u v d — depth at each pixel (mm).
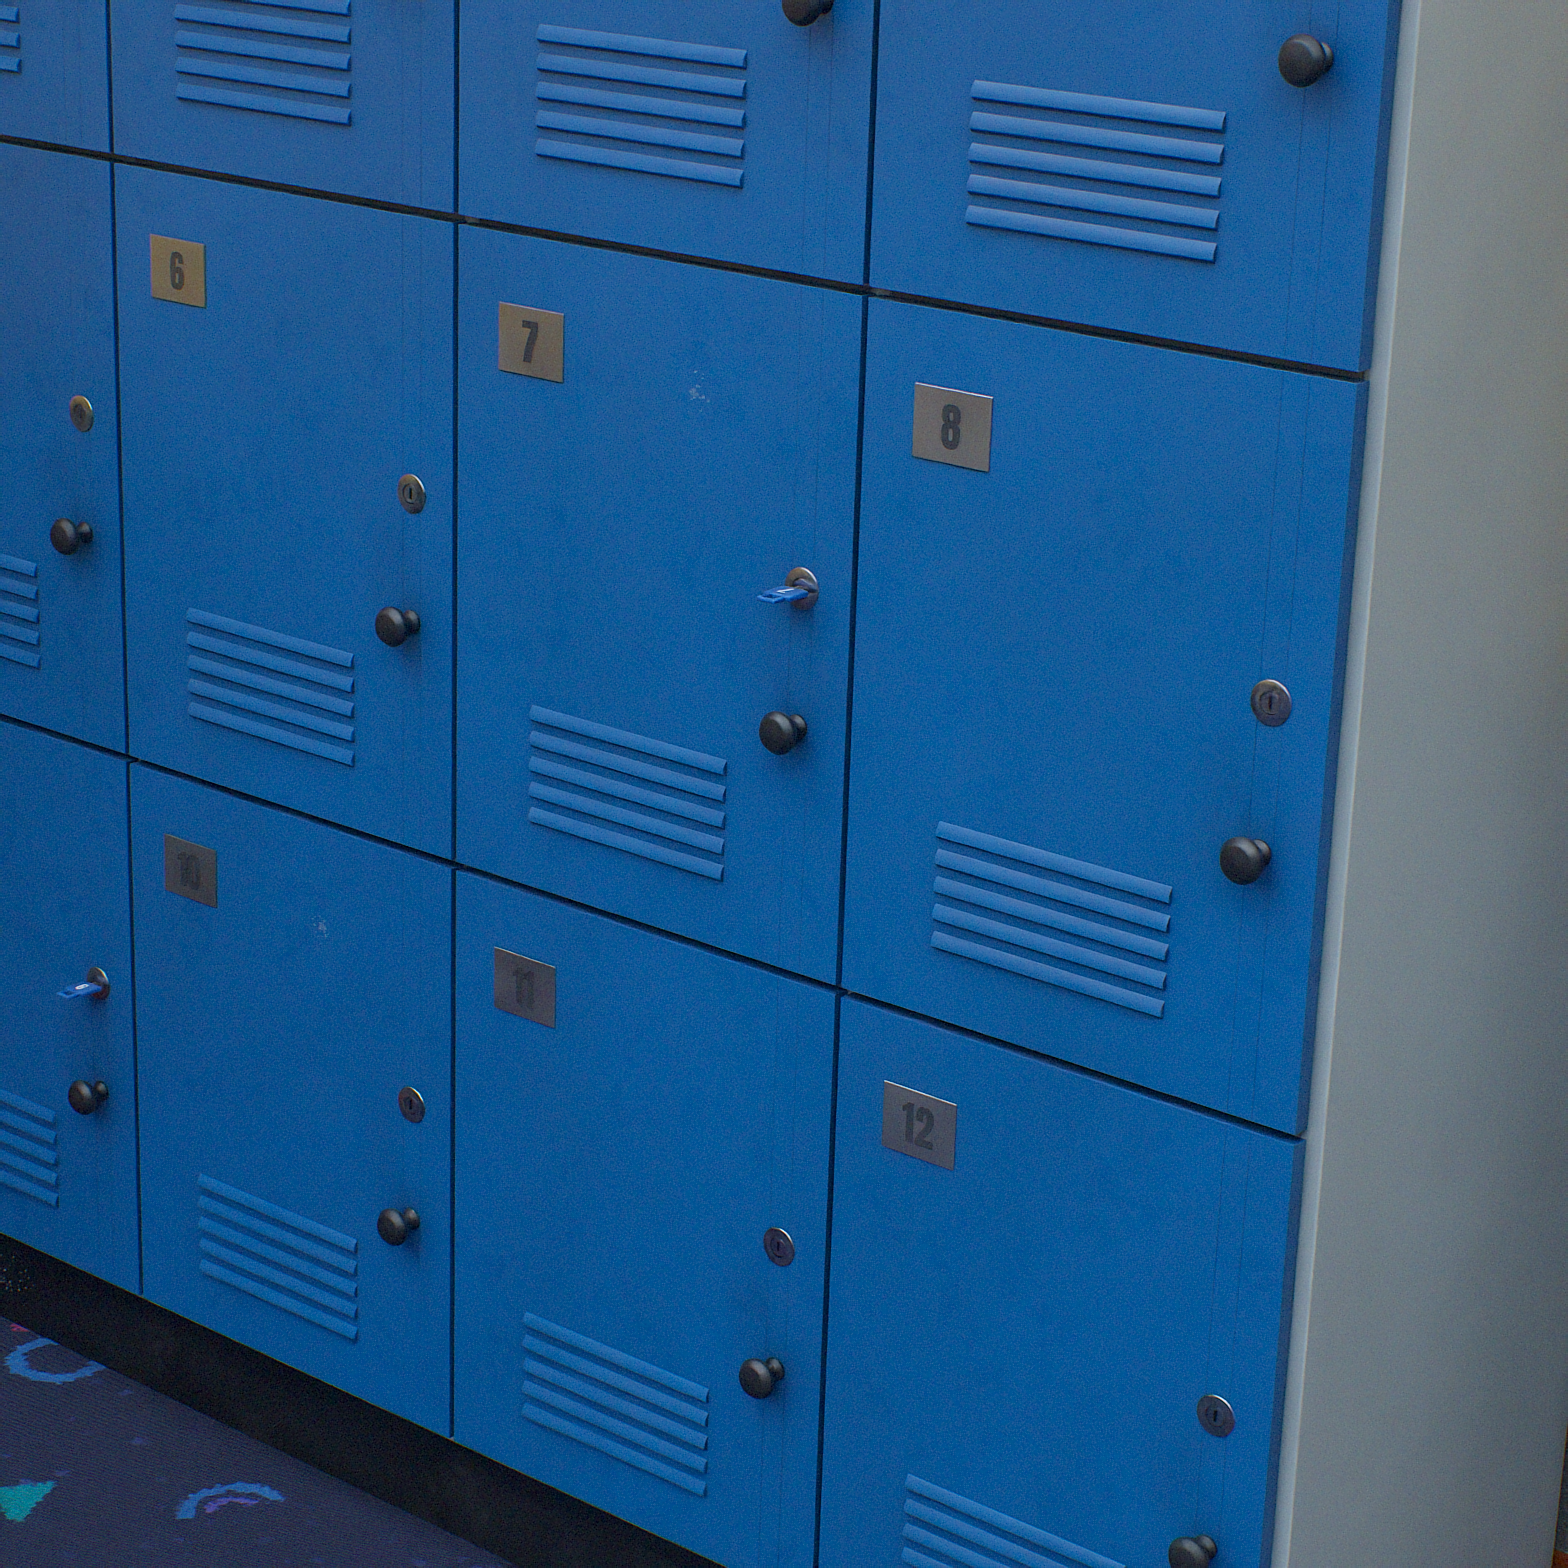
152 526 3211
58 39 3147
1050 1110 2694
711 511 2779
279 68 2977
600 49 2745
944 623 2656
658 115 2721
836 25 2598
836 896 2784
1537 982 2779
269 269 3039
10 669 3389
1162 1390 2684
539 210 2825
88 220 3174
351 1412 3385
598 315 2809
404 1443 3344
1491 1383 2879
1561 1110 2866
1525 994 2767
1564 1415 3008
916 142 2575
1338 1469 2698
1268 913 2527
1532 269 2513
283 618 3125
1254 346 2431
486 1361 3170
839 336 2659
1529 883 2729
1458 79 2374
